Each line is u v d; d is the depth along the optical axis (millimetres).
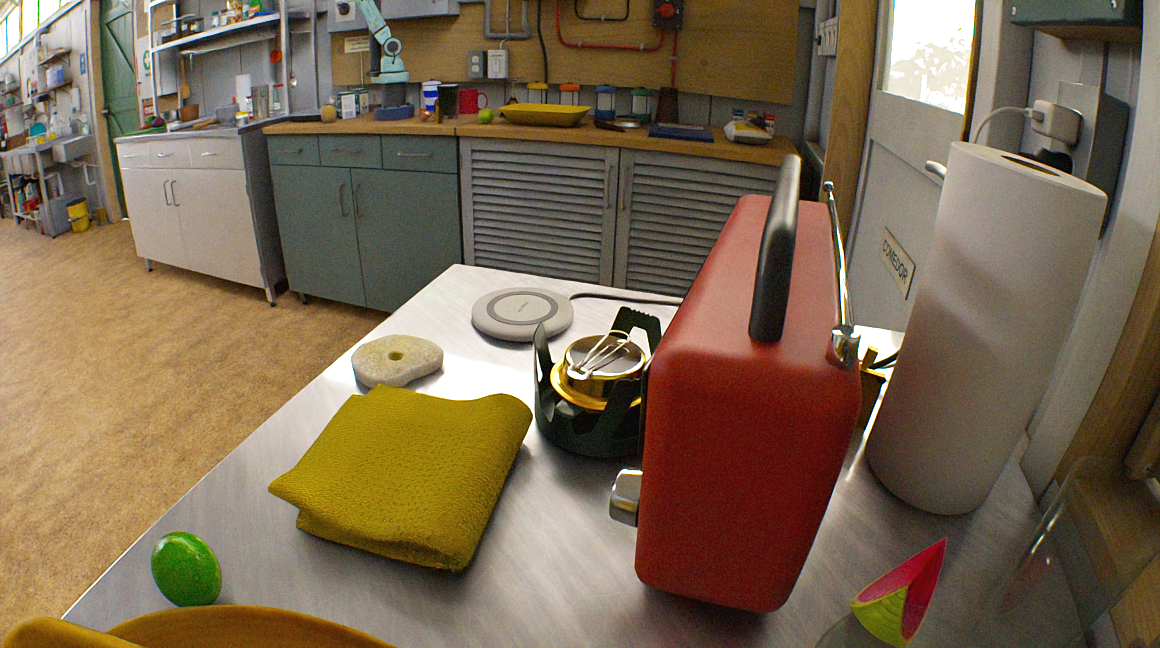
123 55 2971
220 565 233
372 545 262
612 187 1709
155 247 2516
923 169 889
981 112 468
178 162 2176
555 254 1872
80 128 3328
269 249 2280
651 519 223
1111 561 168
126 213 3683
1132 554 163
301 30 2286
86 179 3429
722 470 195
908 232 985
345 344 2124
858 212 1400
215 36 2352
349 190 2017
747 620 231
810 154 1752
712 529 209
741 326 207
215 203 2186
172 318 2213
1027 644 174
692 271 1755
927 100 904
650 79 1995
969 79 484
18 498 992
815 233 312
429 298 554
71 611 165
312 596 230
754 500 195
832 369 176
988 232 227
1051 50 358
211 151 2069
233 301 2417
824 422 170
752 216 344
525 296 541
